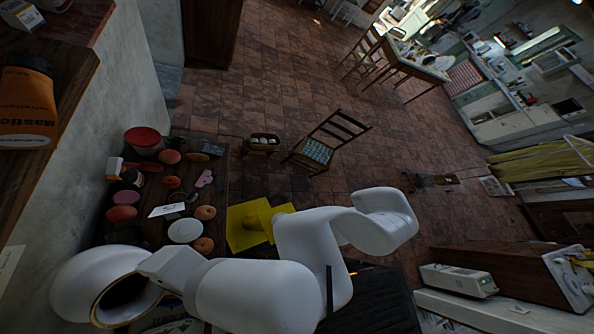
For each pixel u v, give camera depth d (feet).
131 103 2.602
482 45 16.007
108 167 1.649
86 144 1.740
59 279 1.023
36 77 0.536
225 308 0.485
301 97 8.363
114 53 2.047
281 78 8.392
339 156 7.667
